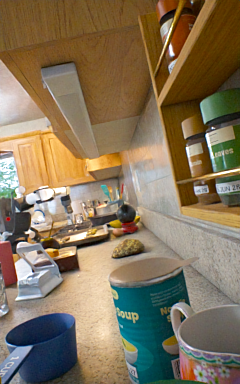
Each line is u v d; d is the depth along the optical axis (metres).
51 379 0.312
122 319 0.277
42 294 0.647
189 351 0.174
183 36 0.322
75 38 0.455
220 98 0.253
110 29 0.450
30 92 0.624
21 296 0.656
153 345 0.260
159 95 0.385
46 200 2.210
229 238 0.404
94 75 0.608
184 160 0.382
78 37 0.454
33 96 0.649
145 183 1.224
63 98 0.637
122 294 0.272
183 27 0.322
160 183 0.878
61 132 1.011
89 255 1.031
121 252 0.880
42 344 0.306
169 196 0.785
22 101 3.369
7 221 2.421
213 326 0.222
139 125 1.059
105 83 0.662
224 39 0.225
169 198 0.791
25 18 0.446
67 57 0.510
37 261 0.878
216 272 0.474
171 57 0.334
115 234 1.314
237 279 0.388
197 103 0.386
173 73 0.292
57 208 4.063
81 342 0.394
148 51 0.388
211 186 0.320
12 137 3.778
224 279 0.441
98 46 0.495
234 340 0.221
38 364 0.307
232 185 0.252
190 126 0.330
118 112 0.913
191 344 0.214
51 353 0.311
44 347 0.307
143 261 0.331
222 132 0.253
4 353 0.399
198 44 0.226
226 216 0.231
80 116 0.794
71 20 0.448
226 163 0.254
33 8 0.447
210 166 0.319
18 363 0.269
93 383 0.293
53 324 0.388
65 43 0.463
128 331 0.272
